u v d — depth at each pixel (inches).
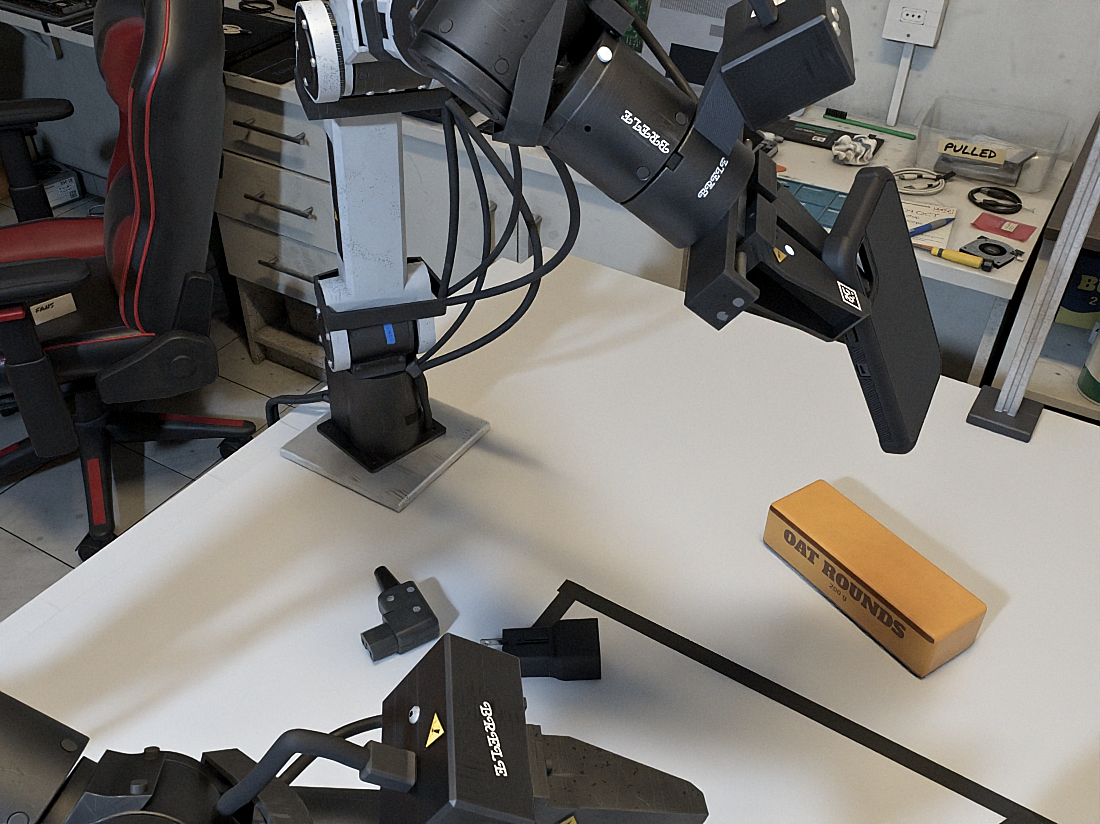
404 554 34.55
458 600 33.00
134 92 62.15
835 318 20.57
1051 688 30.76
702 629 32.24
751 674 30.91
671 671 30.95
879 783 28.16
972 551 35.15
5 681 30.31
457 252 76.34
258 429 91.24
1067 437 40.09
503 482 37.46
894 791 27.98
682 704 30.03
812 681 30.77
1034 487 37.77
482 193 31.02
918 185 63.94
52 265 62.46
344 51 25.39
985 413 40.42
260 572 33.81
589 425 40.15
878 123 72.35
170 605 32.65
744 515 36.32
